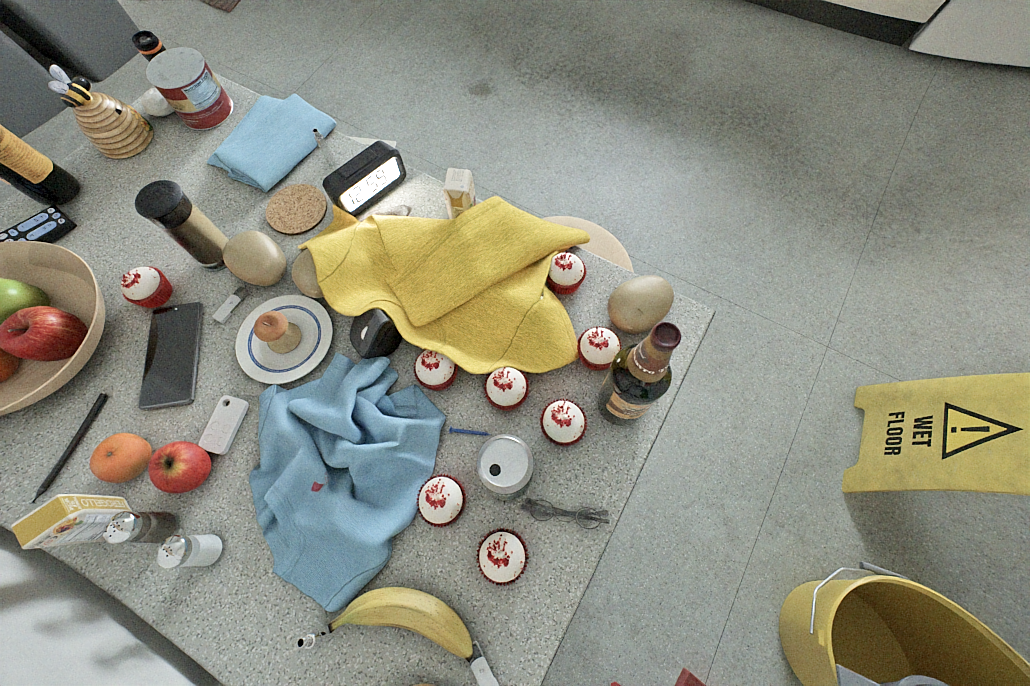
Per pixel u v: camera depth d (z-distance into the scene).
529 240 0.795
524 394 0.723
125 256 0.873
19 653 0.574
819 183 1.774
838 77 1.966
